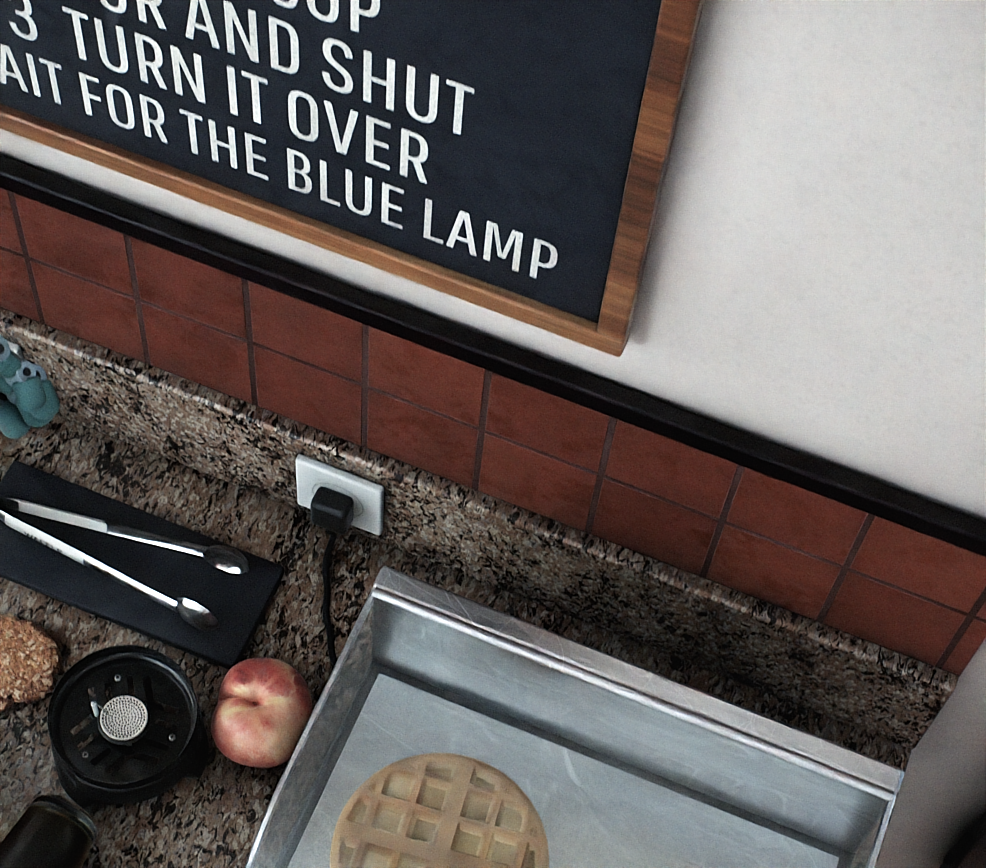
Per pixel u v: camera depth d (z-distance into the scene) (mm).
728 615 1693
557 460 1619
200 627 1757
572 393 1507
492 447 1643
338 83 1315
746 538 1604
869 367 1370
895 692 1691
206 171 1463
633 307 1393
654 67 1171
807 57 1149
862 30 1115
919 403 1382
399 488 1737
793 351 1389
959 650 1619
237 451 1801
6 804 1697
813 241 1283
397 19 1238
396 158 1358
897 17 1097
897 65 1126
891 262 1270
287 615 1802
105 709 1680
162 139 1450
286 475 1802
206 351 1698
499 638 1552
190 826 1697
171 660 1690
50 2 1365
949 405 1370
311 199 1439
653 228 1336
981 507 1457
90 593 1790
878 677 1680
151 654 1703
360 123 1342
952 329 1301
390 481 1733
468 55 1240
